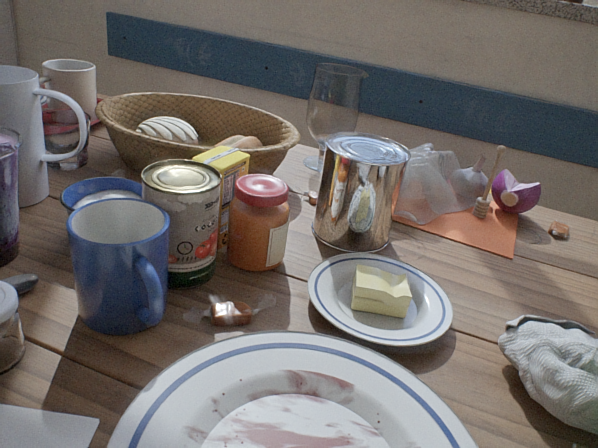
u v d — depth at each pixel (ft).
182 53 4.710
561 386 1.248
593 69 3.649
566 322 1.490
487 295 1.797
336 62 4.231
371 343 1.488
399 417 1.193
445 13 3.845
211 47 4.579
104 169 2.296
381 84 4.176
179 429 1.082
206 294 1.589
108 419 1.136
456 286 1.823
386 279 1.619
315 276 1.671
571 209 4.131
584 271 2.050
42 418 1.104
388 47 4.104
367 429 1.190
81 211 1.351
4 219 1.497
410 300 1.548
